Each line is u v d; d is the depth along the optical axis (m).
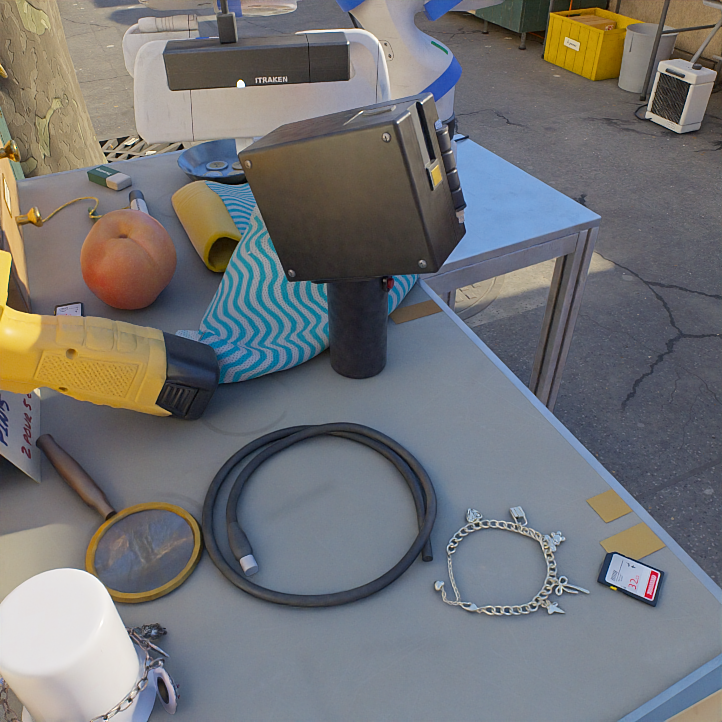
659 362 1.619
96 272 0.523
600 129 2.808
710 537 1.227
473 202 1.054
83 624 0.258
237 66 0.436
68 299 0.581
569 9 3.680
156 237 0.534
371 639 0.340
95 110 3.036
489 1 0.852
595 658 0.331
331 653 0.335
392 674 0.326
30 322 0.393
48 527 0.395
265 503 0.408
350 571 0.371
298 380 0.496
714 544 1.215
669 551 0.379
